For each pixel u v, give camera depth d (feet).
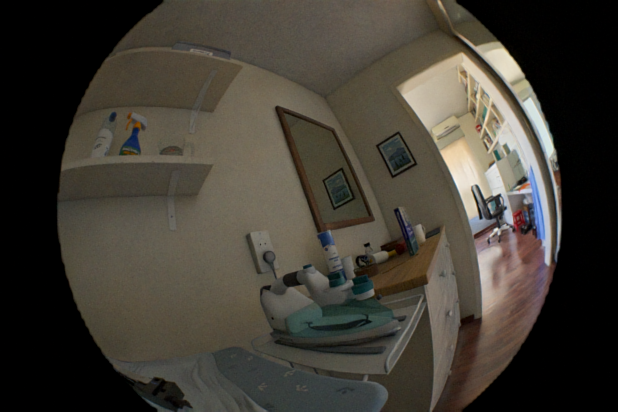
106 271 0.725
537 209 2.062
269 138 2.963
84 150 0.611
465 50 2.154
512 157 5.133
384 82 4.404
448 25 1.750
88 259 0.558
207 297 1.436
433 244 2.163
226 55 1.758
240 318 1.558
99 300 0.507
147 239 1.212
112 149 1.027
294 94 4.376
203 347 1.136
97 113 0.717
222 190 2.031
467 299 3.036
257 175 2.490
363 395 0.333
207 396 0.346
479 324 2.333
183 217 1.582
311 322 0.953
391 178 4.631
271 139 2.988
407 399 0.993
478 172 9.614
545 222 1.278
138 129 1.125
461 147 10.444
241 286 1.737
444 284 1.920
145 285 1.027
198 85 1.713
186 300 1.272
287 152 3.134
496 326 1.661
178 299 1.219
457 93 8.176
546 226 1.202
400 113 4.259
